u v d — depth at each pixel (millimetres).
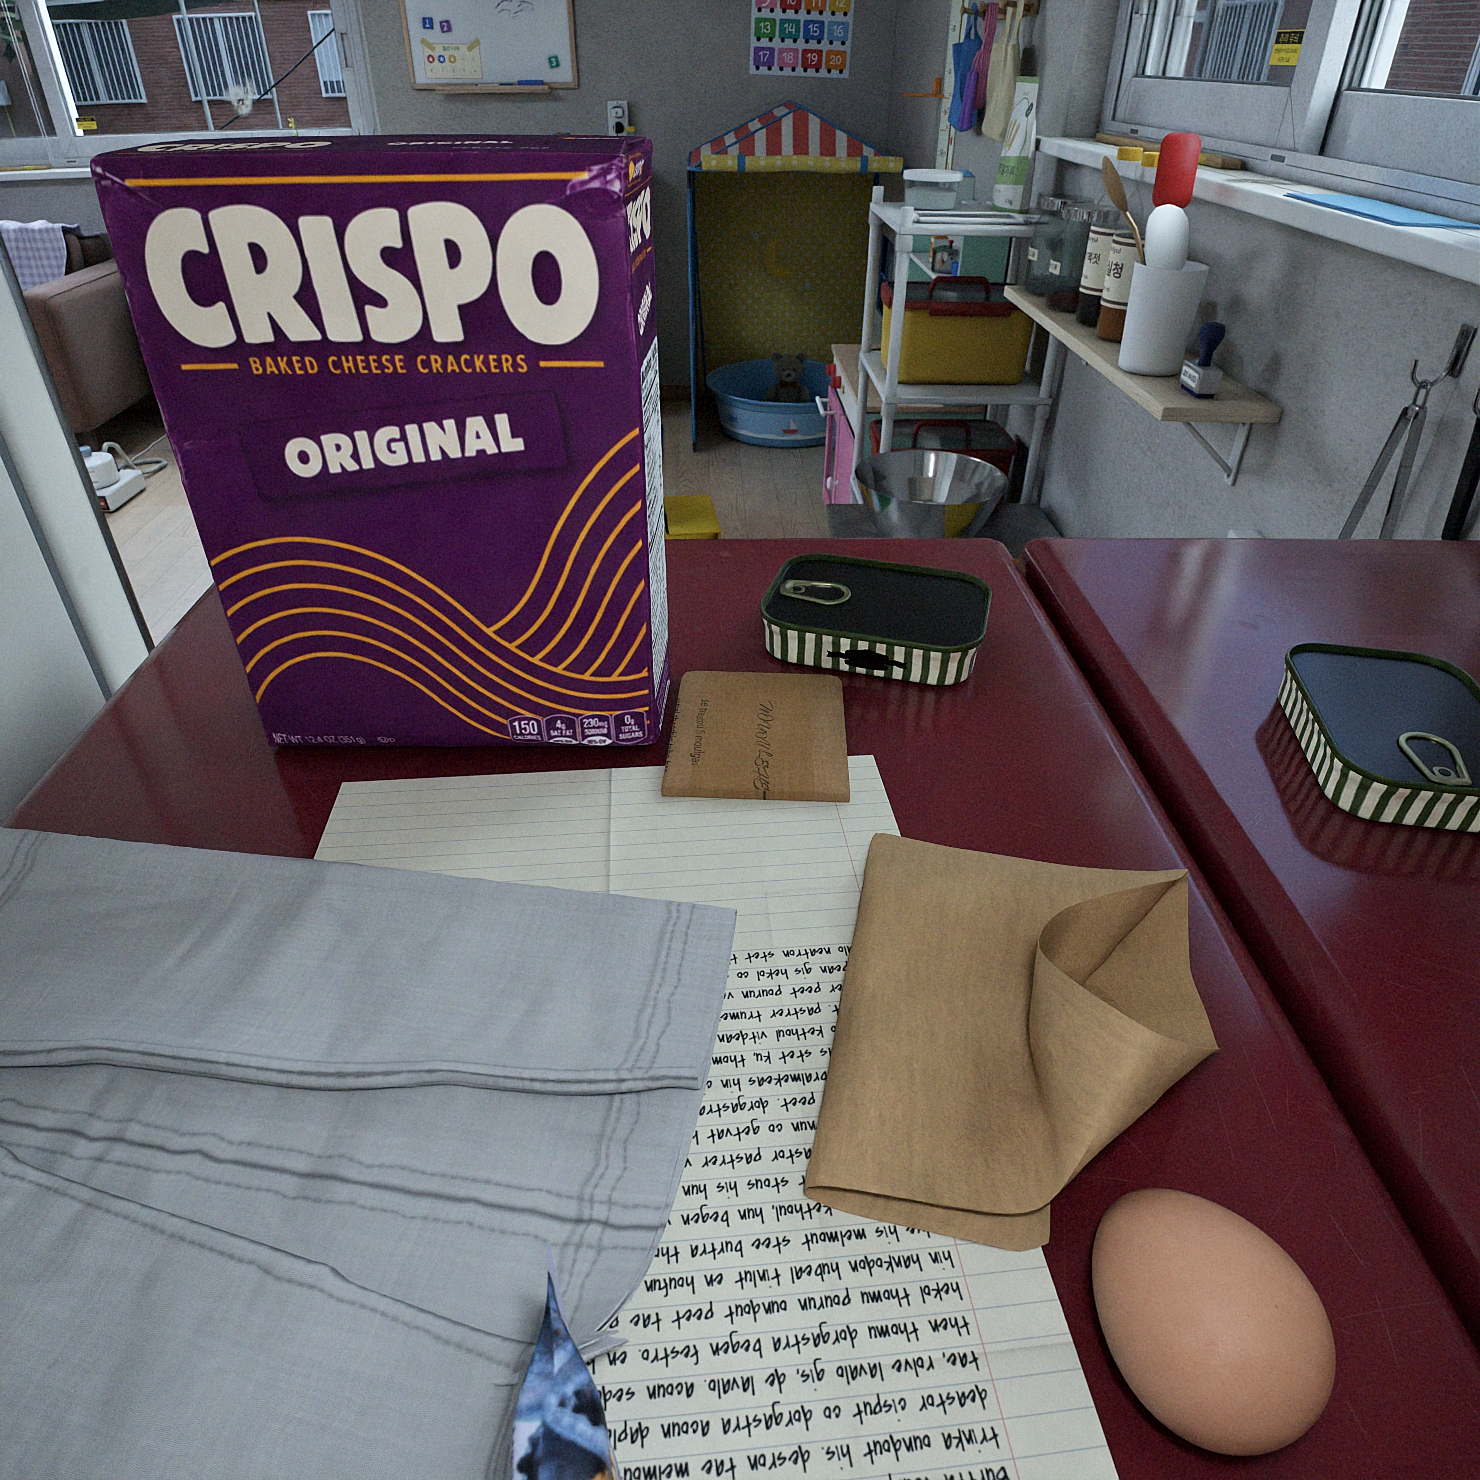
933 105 2822
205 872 321
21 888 318
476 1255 225
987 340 1875
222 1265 218
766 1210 237
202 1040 266
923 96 2692
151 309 292
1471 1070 270
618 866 337
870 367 2027
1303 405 1094
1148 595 510
